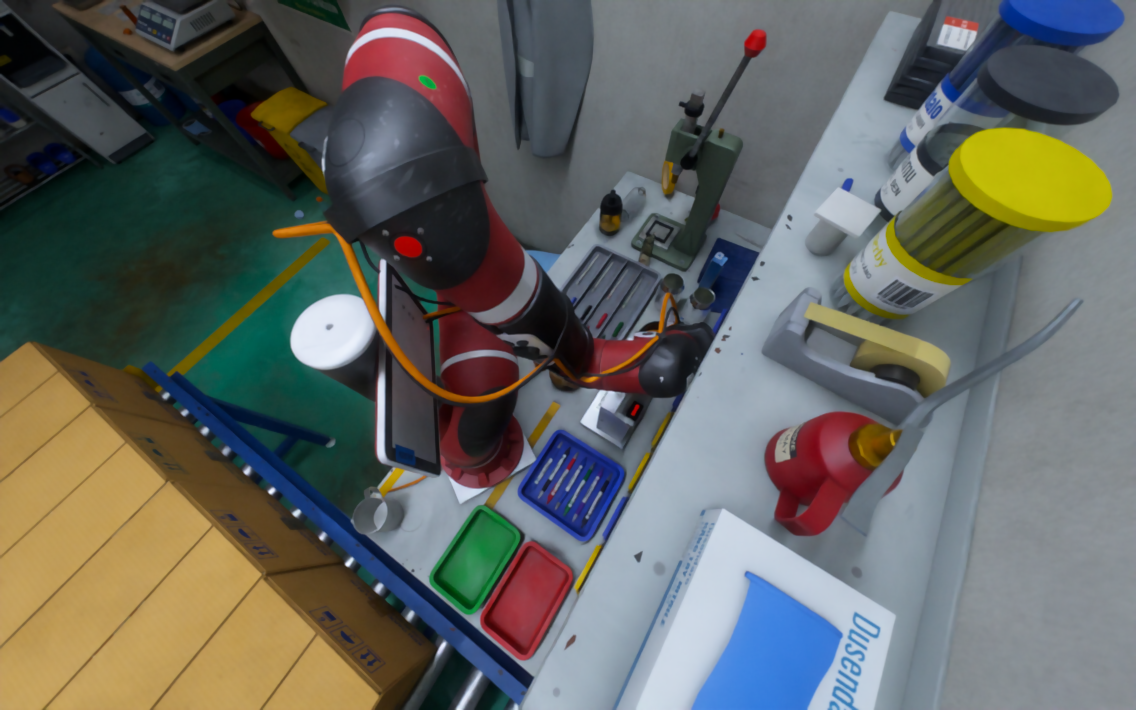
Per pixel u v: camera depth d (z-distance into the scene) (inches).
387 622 29.81
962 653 9.98
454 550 32.52
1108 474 9.10
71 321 80.59
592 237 46.97
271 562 27.14
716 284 42.93
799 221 17.81
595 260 45.07
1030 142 10.39
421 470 17.20
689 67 38.53
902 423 9.37
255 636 24.04
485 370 22.93
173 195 95.75
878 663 9.34
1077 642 8.07
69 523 27.47
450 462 29.43
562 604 30.93
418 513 34.14
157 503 27.81
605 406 29.19
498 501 34.38
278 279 83.73
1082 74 11.56
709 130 30.78
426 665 30.30
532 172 64.75
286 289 82.54
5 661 24.03
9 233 91.82
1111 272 11.71
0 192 92.27
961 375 14.42
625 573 11.99
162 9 66.13
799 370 14.38
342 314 14.19
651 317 41.96
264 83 93.63
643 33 38.38
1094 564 8.48
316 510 35.62
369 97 9.35
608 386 22.74
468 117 12.00
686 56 37.89
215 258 86.75
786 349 13.88
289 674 23.13
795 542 12.22
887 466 8.76
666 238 44.88
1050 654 8.37
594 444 36.29
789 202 18.33
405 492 34.93
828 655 9.24
